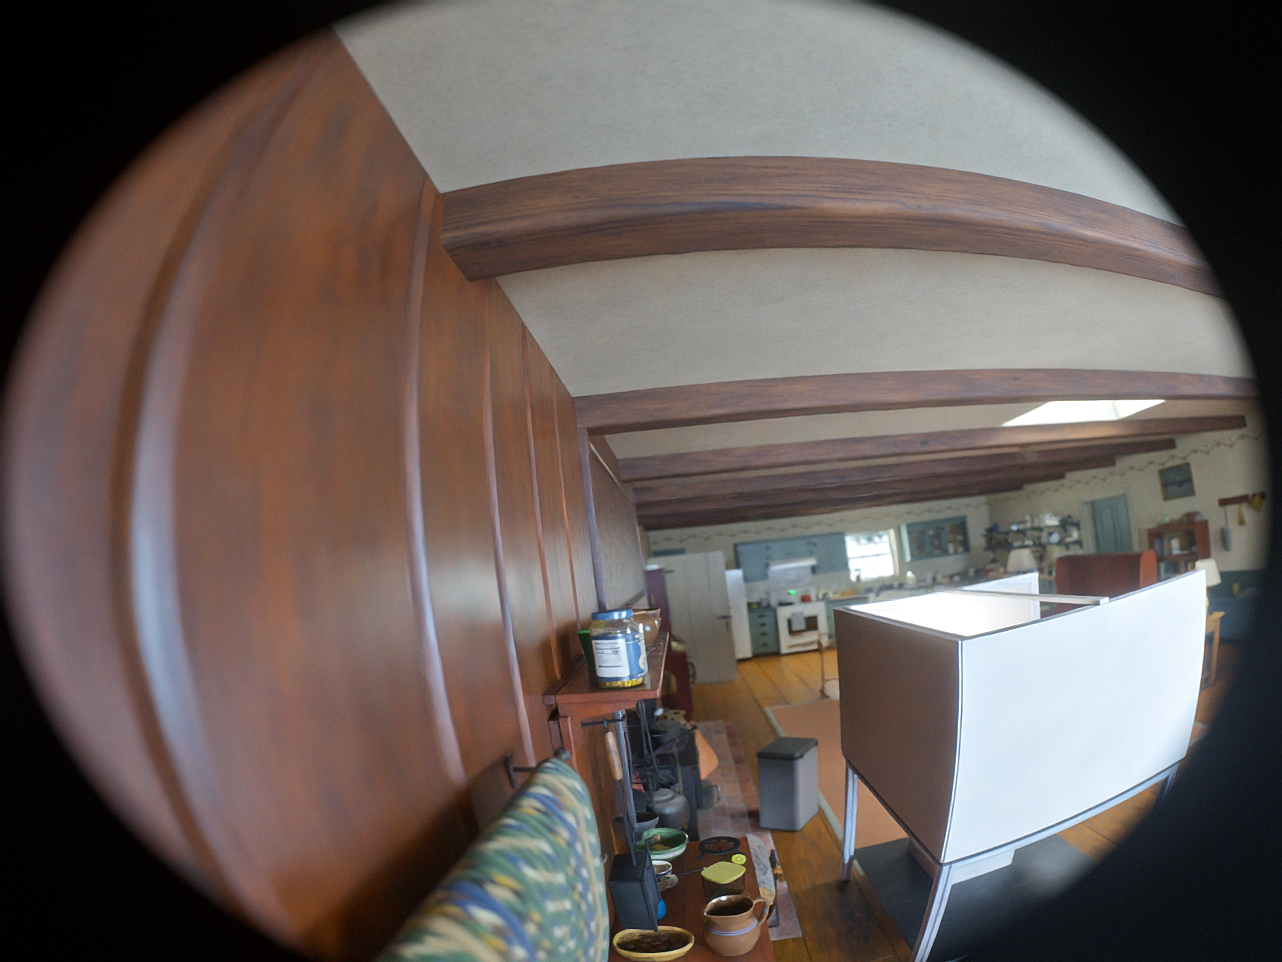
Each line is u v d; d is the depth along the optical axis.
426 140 0.608
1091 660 0.997
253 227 0.311
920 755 1.212
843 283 1.212
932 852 1.011
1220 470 3.363
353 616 0.441
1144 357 1.639
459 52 0.429
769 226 0.767
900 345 1.650
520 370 1.206
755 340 1.584
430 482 0.662
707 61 0.492
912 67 0.451
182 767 0.203
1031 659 1.018
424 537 0.622
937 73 0.451
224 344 0.300
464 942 0.245
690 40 0.447
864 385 1.928
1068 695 0.990
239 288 0.309
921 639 1.259
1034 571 6.924
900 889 1.444
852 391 1.928
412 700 0.509
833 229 0.772
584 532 1.808
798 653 8.433
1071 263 0.790
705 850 1.454
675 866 1.412
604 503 2.377
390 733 0.447
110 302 0.187
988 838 0.940
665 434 2.727
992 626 2.045
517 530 1.027
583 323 1.379
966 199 0.689
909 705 1.323
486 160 0.687
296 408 0.393
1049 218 0.674
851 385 1.930
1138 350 1.563
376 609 0.484
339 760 0.355
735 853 1.460
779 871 1.701
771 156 0.733
